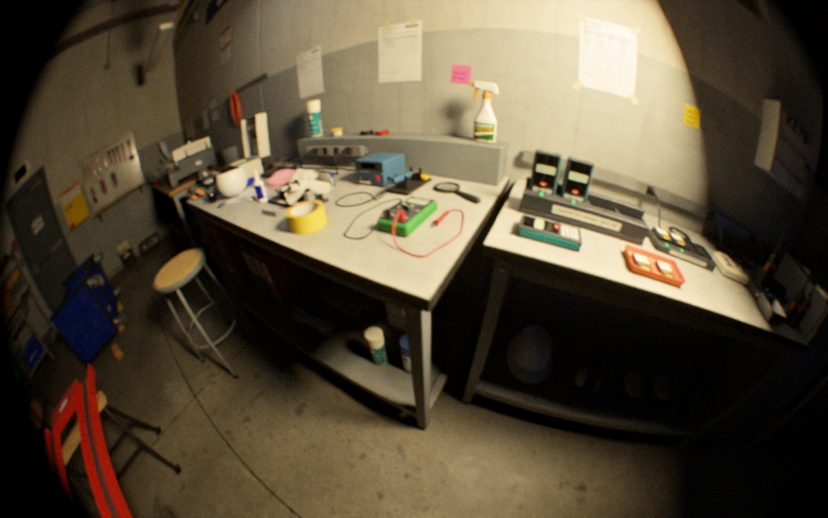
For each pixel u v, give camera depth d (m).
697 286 0.385
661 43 0.372
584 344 1.071
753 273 0.380
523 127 0.820
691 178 0.566
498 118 0.842
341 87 1.027
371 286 0.442
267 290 1.346
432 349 1.101
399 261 0.476
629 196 0.750
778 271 0.320
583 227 0.592
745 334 0.280
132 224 1.881
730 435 0.392
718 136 0.413
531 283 1.172
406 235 0.542
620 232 0.544
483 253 0.540
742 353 0.474
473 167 0.832
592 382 0.835
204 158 1.511
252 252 1.151
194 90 1.613
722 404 0.480
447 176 0.894
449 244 0.526
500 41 0.662
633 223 0.513
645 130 0.594
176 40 1.258
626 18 0.390
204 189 0.951
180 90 1.780
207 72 1.368
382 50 0.846
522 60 0.675
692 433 0.517
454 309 1.307
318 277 1.511
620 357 0.973
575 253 0.501
